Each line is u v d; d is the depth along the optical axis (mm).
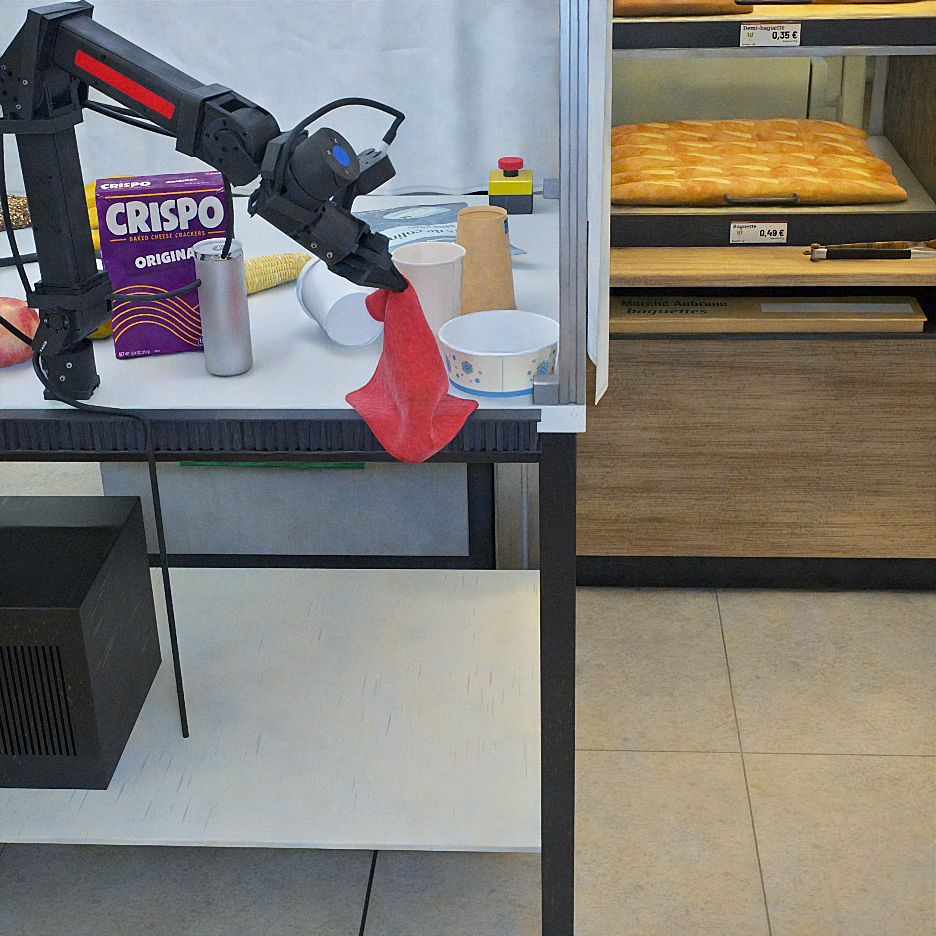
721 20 2649
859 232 2792
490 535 3087
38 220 1731
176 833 2158
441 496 3030
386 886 2397
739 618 3075
